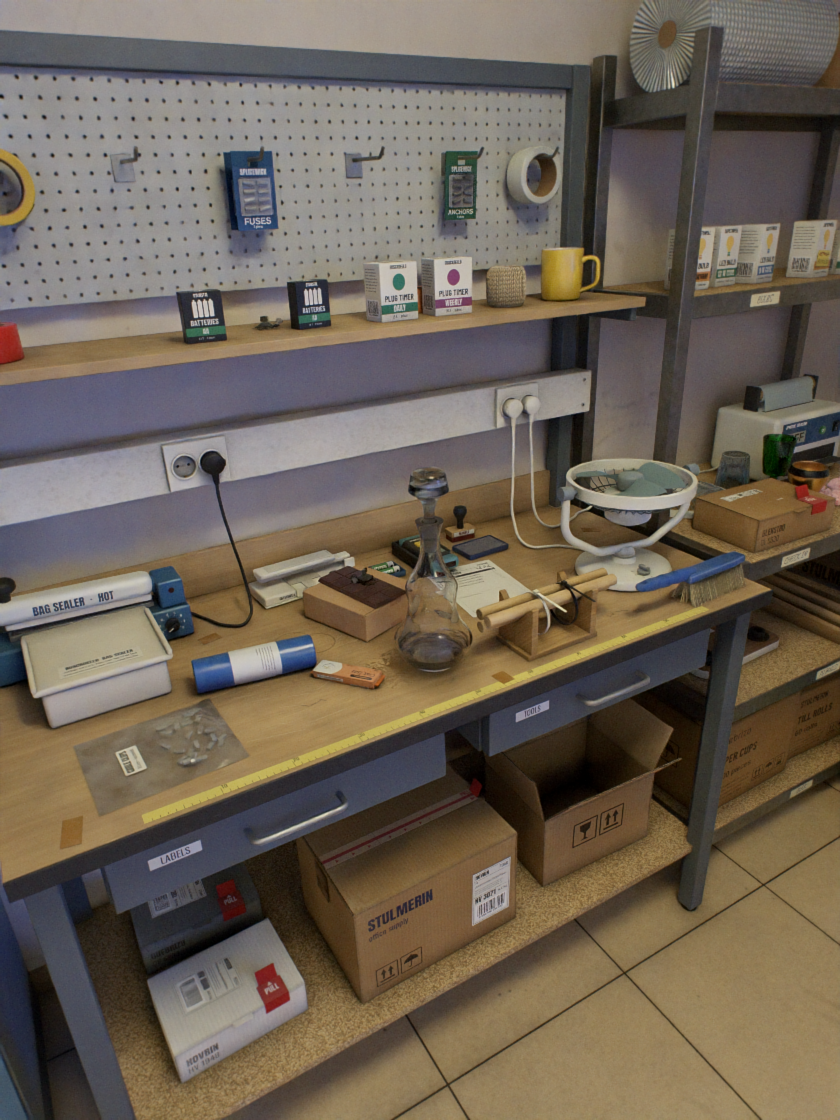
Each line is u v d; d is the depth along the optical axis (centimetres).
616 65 152.7
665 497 133.5
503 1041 154.1
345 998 142.4
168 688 118.7
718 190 184.5
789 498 165.1
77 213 117.5
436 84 138.0
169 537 146.8
